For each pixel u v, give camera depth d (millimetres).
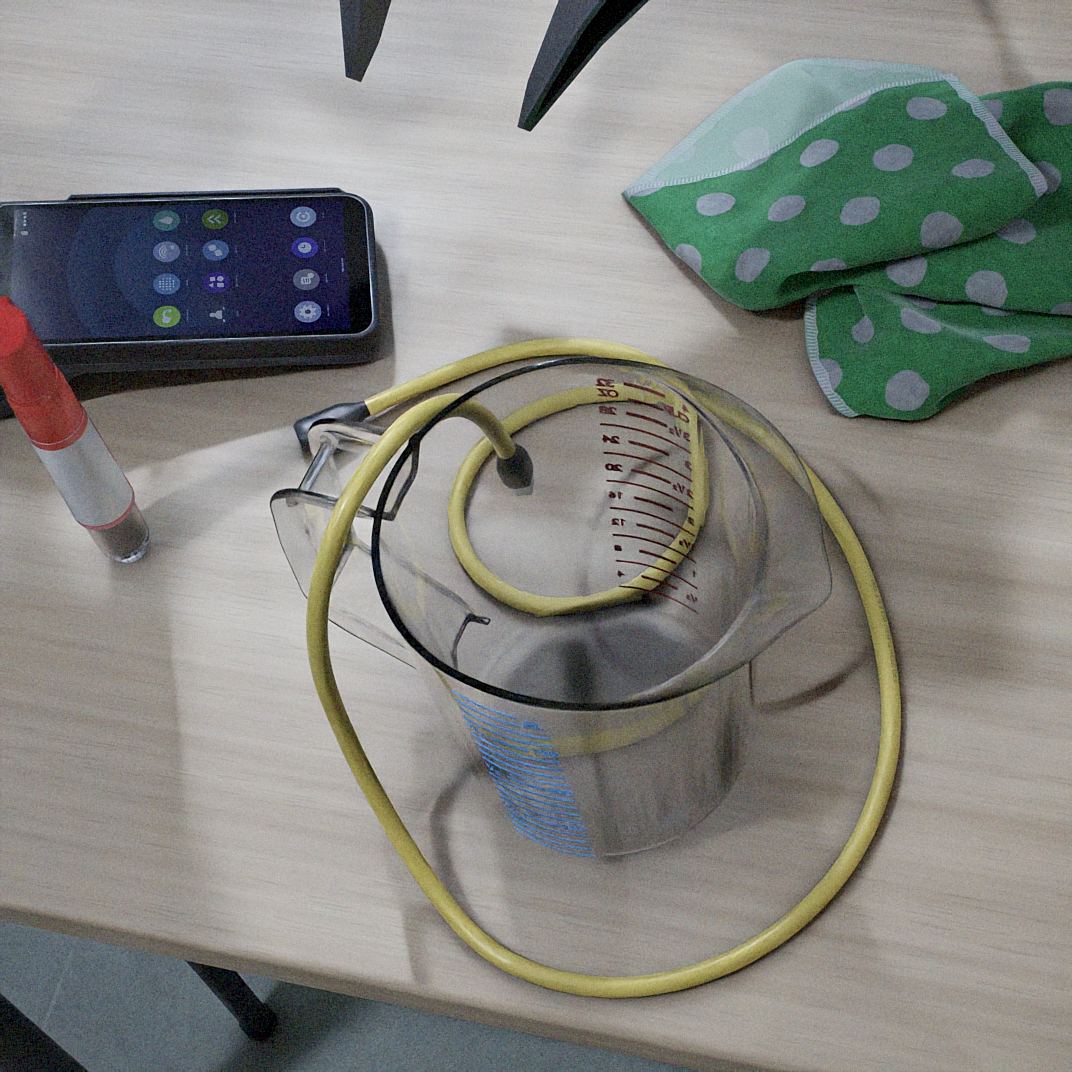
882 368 728
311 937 666
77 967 1461
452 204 813
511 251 797
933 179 744
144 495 761
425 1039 1403
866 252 738
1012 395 736
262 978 1439
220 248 778
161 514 756
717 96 823
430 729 698
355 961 660
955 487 720
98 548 752
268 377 781
